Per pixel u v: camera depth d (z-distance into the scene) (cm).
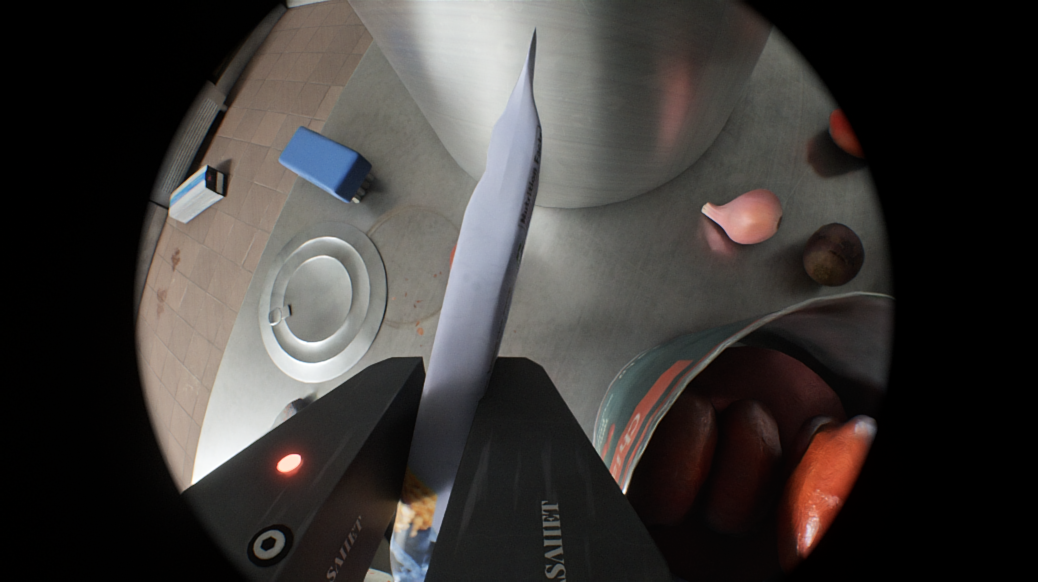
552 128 16.9
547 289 25.9
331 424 7.3
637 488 15.7
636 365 19.8
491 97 15.6
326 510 5.4
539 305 25.8
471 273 7.7
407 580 8.1
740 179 24.2
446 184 29.1
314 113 155.5
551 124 16.6
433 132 30.3
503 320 8.2
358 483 6.4
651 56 12.4
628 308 24.5
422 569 8.0
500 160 7.7
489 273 7.7
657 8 10.2
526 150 7.6
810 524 10.9
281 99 163.7
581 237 26.0
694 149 21.8
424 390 7.9
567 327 25.1
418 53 14.4
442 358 7.8
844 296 8.5
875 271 20.9
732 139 24.7
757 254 23.1
